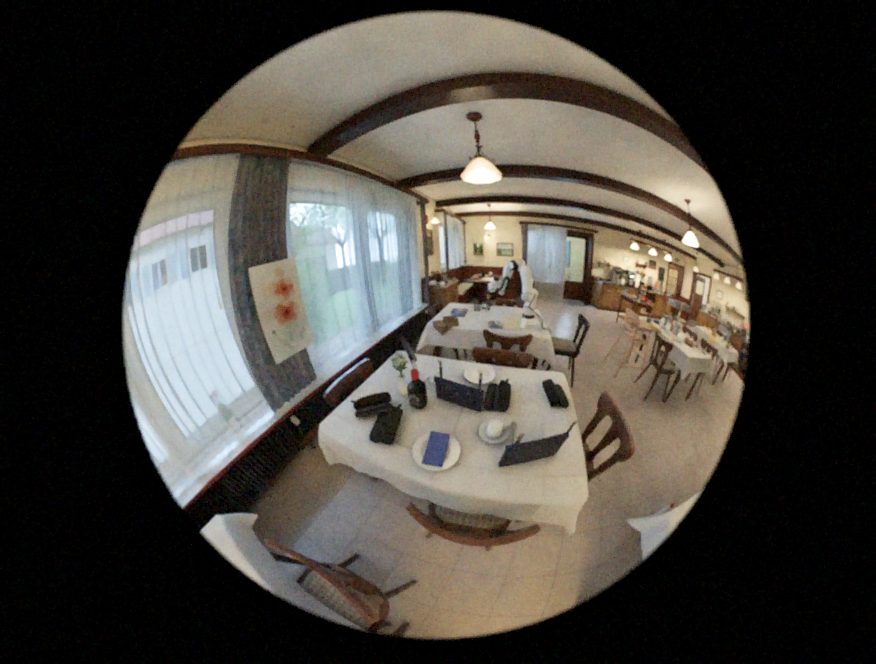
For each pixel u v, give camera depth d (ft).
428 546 1.988
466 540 0.973
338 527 2.131
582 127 1.935
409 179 7.225
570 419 2.341
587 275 15.800
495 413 2.781
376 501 2.987
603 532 1.096
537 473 1.670
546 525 1.979
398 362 3.056
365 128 2.606
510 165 5.545
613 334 9.575
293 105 1.120
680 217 2.398
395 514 2.714
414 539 2.144
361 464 2.237
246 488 1.624
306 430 4.413
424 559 1.681
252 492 1.731
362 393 3.373
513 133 3.301
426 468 1.914
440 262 14.127
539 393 3.051
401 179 7.353
